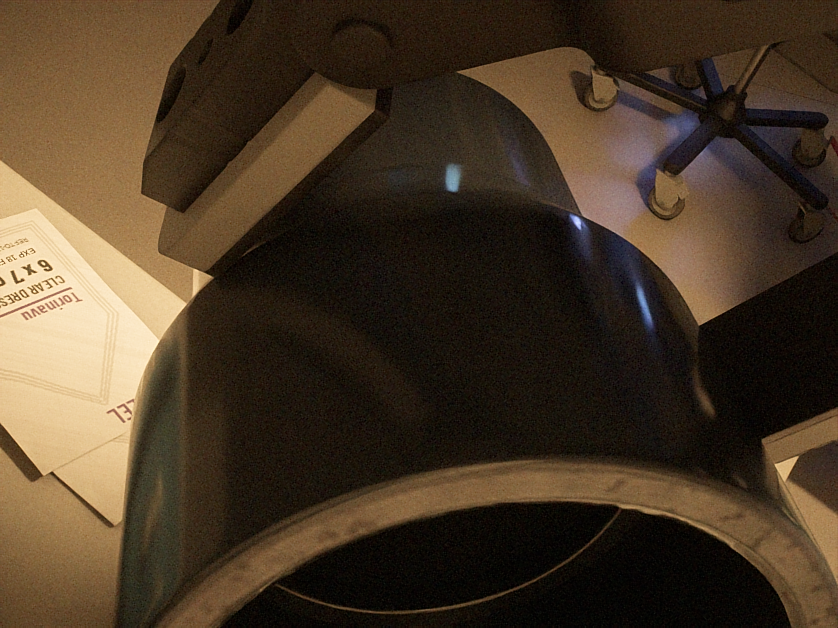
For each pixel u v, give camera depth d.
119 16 2.170
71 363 0.453
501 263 0.117
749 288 2.213
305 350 0.110
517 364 0.104
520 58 2.533
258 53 0.105
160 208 1.851
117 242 1.770
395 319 0.109
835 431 0.147
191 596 0.097
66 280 0.481
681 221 2.296
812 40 0.095
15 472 0.421
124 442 0.442
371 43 0.094
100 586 0.401
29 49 2.020
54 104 1.942
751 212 2.401
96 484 0.426
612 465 0.095
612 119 2.480
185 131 0.114
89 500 0.420
